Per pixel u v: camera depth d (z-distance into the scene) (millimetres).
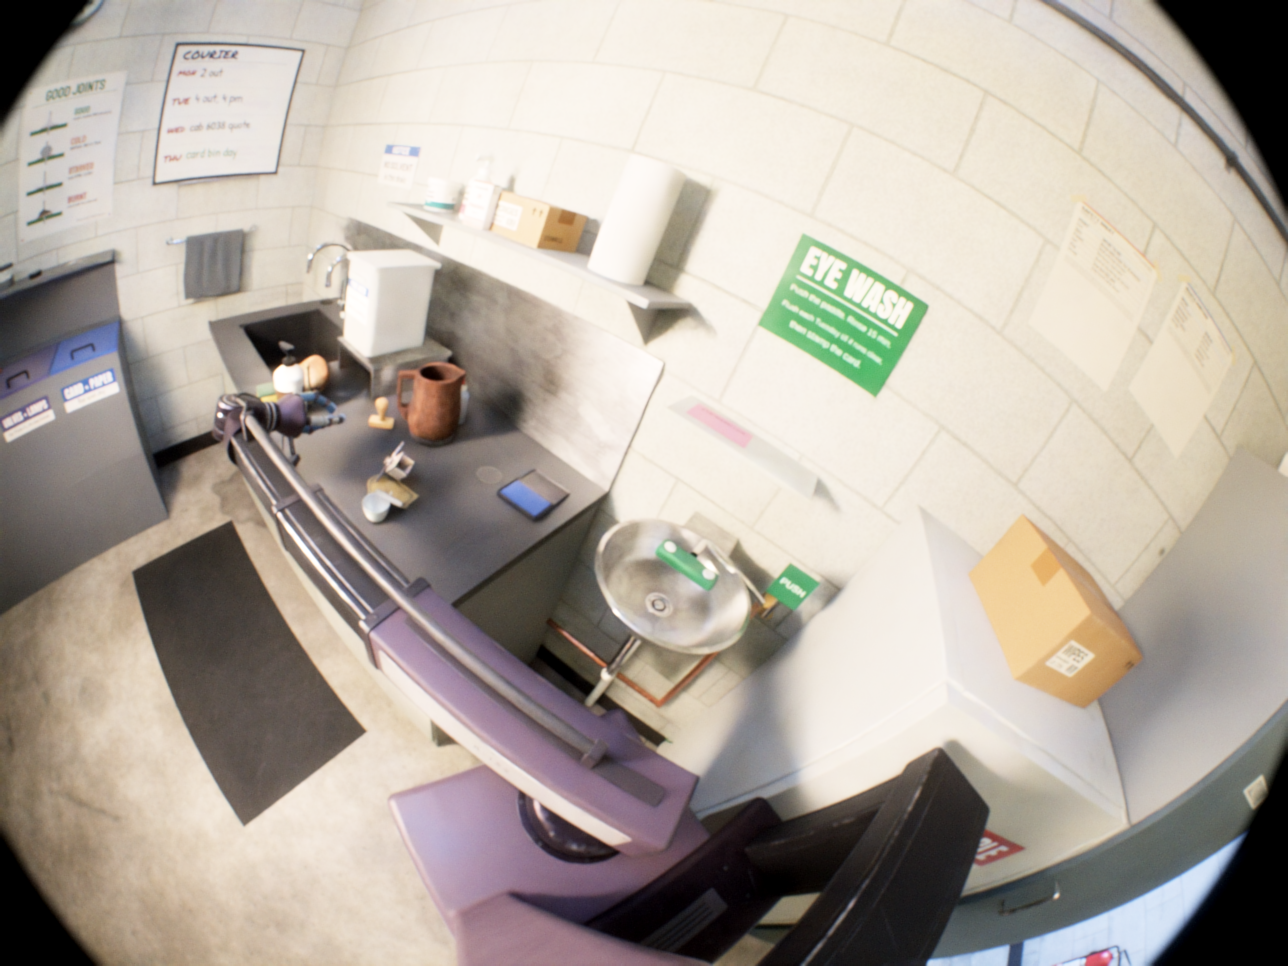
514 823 372
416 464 880
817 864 313
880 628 547
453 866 305
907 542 637
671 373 868
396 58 862
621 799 314
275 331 1179
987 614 458
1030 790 261
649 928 296
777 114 547
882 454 700
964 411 588
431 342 1151
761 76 522
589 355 937
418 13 744
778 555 891
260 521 1455
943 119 400
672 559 729
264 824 659
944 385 594
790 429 782
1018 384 513
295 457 650
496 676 346
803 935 149
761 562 919
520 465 1013
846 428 722
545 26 637
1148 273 272
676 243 753
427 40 783
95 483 771
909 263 552
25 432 403
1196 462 286
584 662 1419
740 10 460
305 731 958
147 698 679
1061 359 447
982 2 214
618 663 913
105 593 779
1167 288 251
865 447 714
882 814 246
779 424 790
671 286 795
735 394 814
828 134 522
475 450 995
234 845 549
